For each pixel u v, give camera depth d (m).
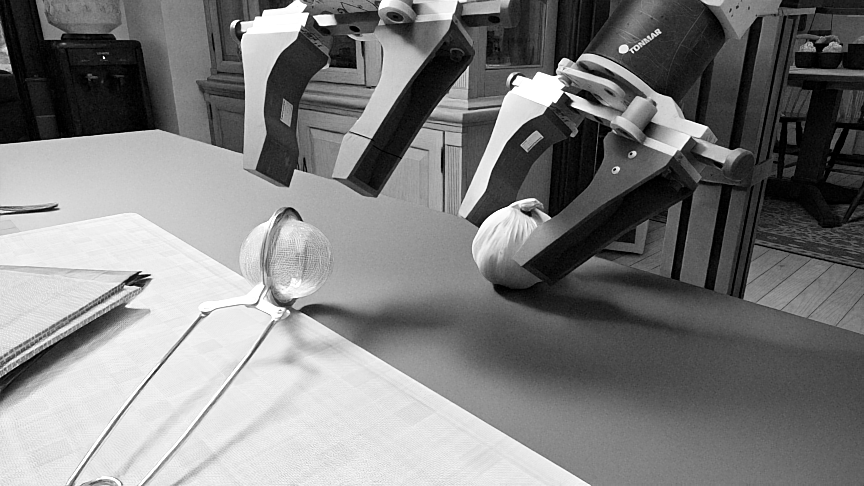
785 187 3.292
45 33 2.547
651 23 0.277
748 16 0.277
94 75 2.439
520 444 0.192
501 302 0.303
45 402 0.214
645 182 0.255
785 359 0.250
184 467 0.182
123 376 0.231
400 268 0.348
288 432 0.198
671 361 0.248
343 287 0.321
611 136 0.279
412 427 0.201
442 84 0.278
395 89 0.260
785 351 0.256
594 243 0.287
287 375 0.232
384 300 0.305
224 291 0.308
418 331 0.273
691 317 0.288
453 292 0.315
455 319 0.285
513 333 0.271
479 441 0.194
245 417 0.206
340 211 0.463
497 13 0.256
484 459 0.186
